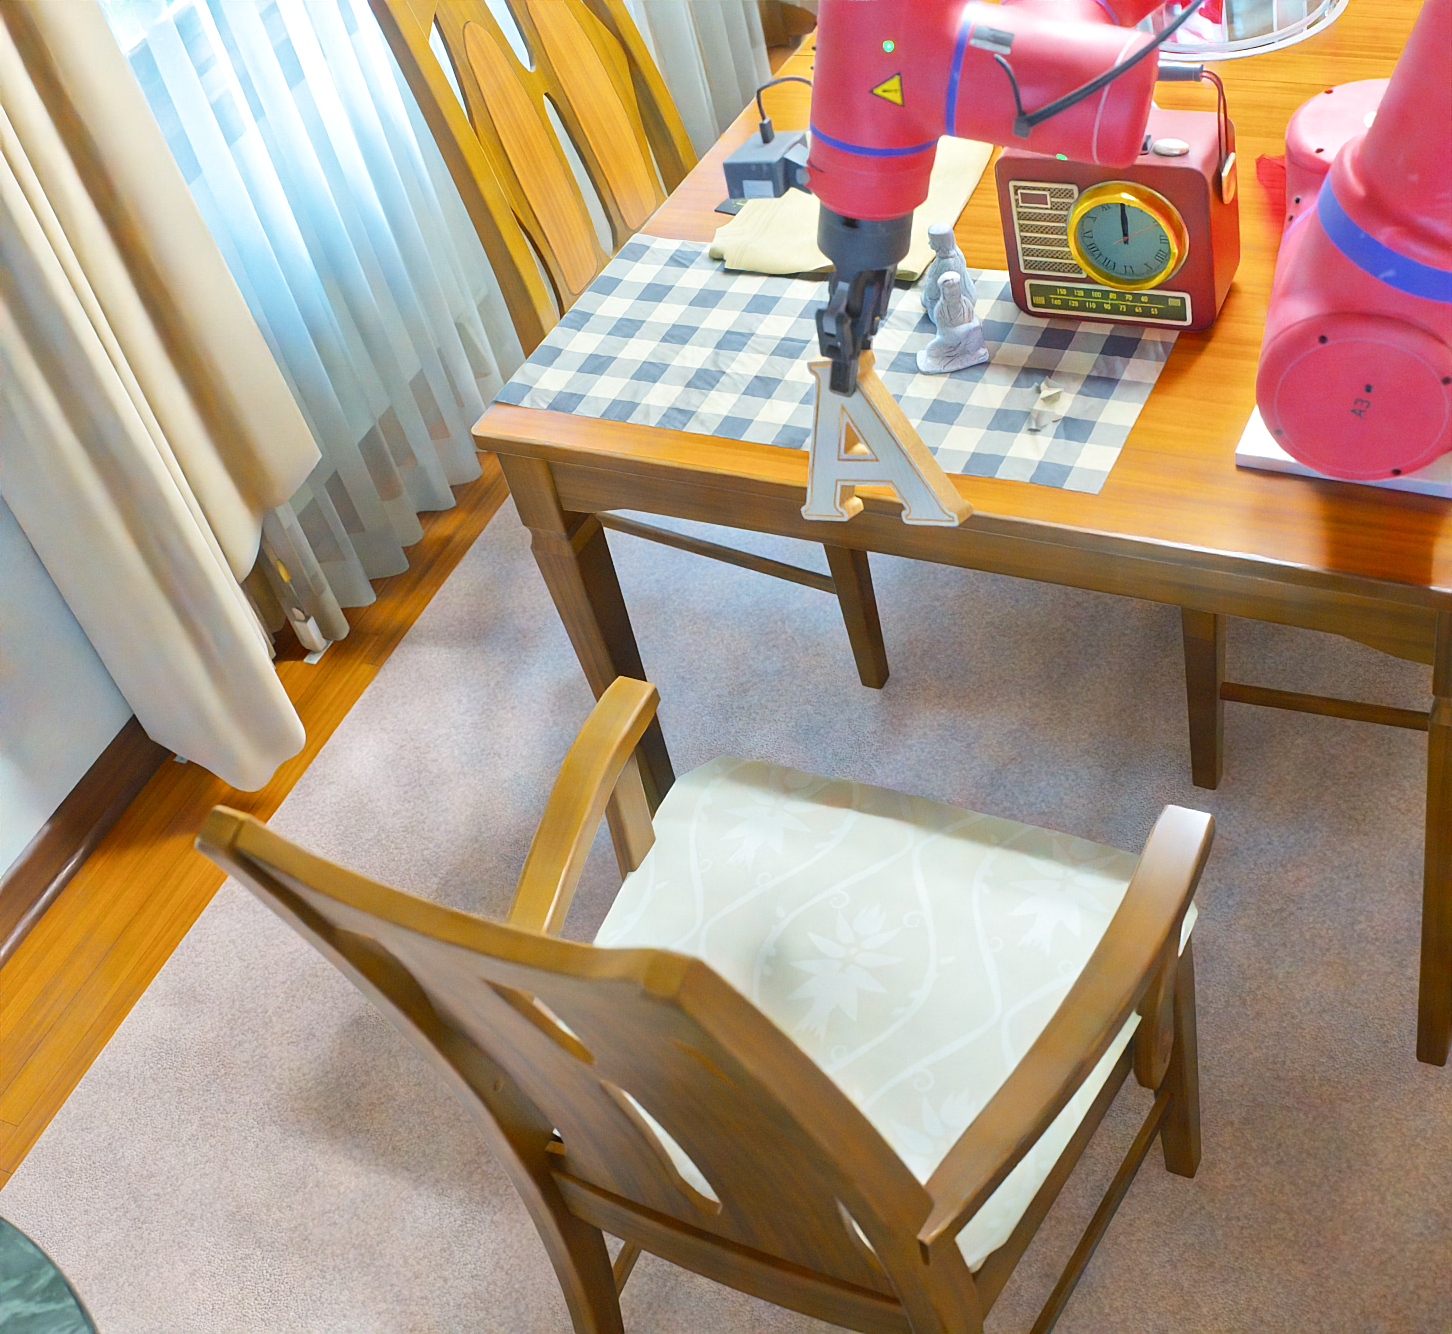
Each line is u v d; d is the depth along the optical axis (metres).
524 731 2.670
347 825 2.608
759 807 1.829
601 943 1.757
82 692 2.660
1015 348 1.848
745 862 1.775
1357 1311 1.823
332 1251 2.119
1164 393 1.752
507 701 2.722
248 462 2.559
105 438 2.265
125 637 2.534
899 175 1.389
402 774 2.658
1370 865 2.205
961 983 1.624
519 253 2.384
